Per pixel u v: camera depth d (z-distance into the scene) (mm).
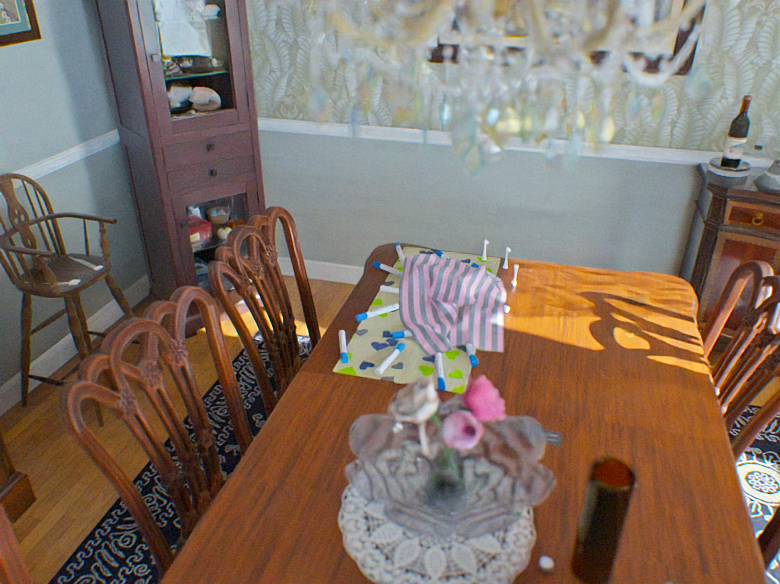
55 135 2803
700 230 2841
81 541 2144
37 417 2687
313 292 3628
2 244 2382
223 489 1327
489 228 3351
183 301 1604
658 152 2936
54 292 2440
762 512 2259
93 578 2016
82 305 3109
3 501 2148
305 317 2252
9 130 2566
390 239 3532
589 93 2914
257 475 1361
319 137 3355
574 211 3191
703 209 2838
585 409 1555
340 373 1677
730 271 2784
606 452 1427
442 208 3366
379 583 1137
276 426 1496
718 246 2759
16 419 2676
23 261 2388
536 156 3110
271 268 2050
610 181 3076
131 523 2204
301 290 2209
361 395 1598
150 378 1485
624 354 1759
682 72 2734
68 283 2506
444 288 2007
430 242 3478
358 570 1160
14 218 2500
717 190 2655
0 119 2519
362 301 2003
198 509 1643
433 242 3473
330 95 3233
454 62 2959
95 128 3038
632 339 1824
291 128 3363
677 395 1604
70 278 2558
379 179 3380
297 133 3377
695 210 2993
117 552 2101
